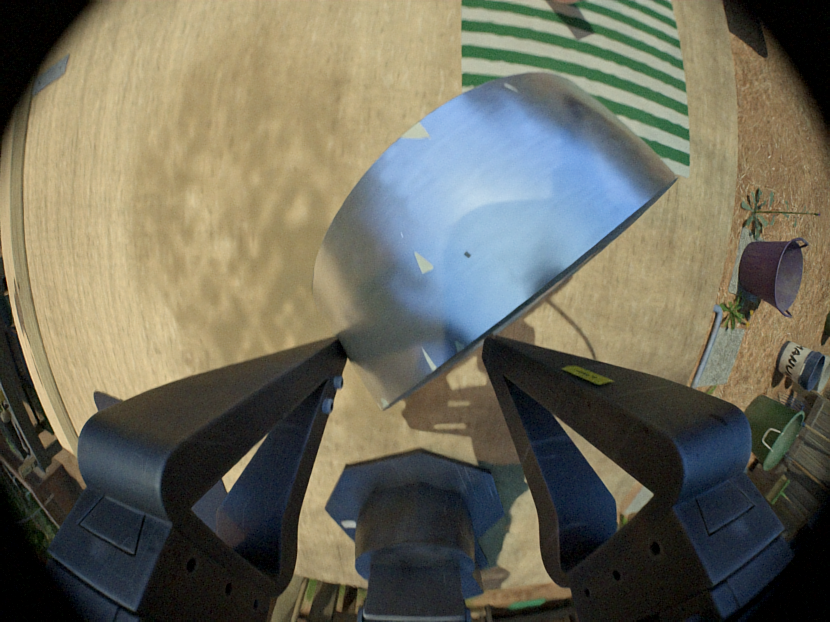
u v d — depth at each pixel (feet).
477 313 0.175
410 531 0.756
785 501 3.690
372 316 0.225
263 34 0.543
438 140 0.181
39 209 0.637
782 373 4.446
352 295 0.235
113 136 0.594
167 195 0.675
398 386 0.229
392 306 0.208
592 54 0.556
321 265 0.257
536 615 6.682
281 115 0.626
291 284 0.762
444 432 0.909
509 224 0.165
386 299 0.210
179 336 0.814
